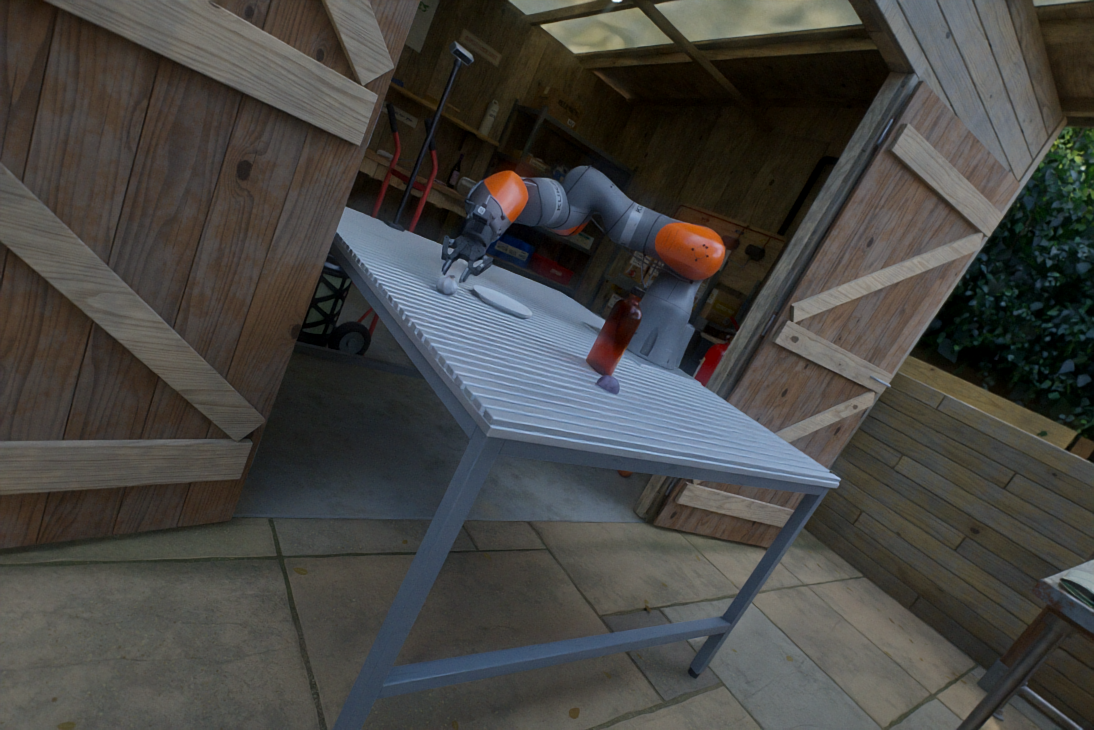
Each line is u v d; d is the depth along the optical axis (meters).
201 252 1.003
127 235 0.916
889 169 2.069
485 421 0.757
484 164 4.549
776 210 3.801
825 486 1.432
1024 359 4.669
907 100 1.984
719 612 2.062
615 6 3.488
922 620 2.958
